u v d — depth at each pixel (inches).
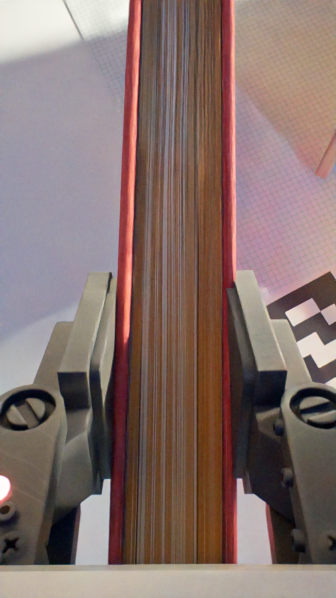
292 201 15.25
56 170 16.21
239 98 16.30
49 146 16.46
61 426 2.84
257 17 17.03
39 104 16.90
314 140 15.70
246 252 14.97
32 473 2.50
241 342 3.42
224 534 3.66
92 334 3.45
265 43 16.74
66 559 2.96
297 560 2.94
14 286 15.33
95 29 17.46
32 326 14.96
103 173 16.05
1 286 15.36
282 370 3.07
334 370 13.90
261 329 3.48
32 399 3.02
